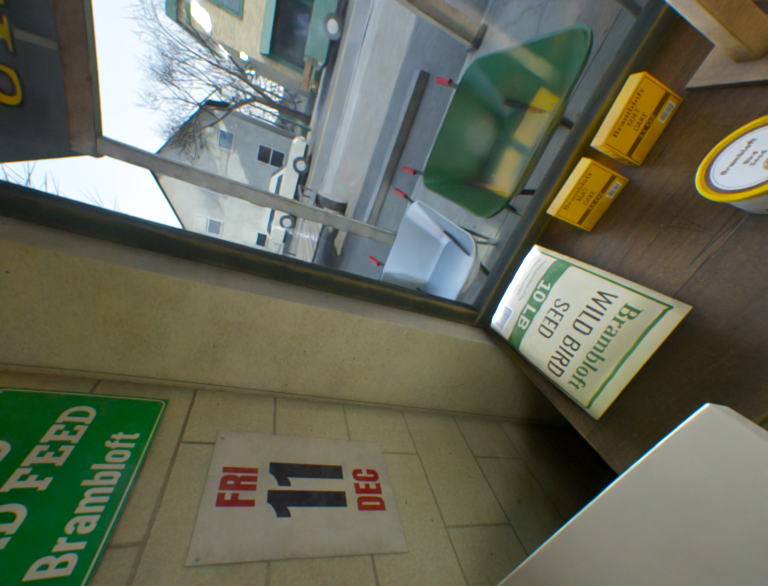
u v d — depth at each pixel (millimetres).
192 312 736
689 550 325
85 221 683
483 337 1026
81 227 688
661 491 350
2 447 595
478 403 1145
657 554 345
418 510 782
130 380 795
